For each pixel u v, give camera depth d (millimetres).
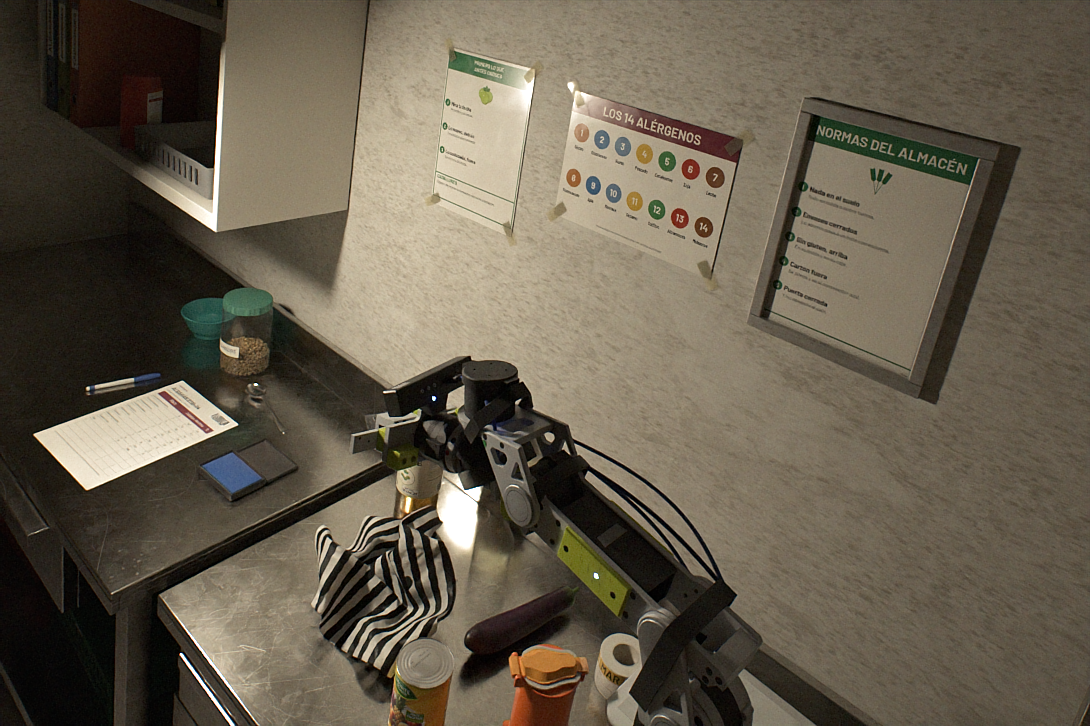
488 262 1408
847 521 1029
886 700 1020
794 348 1053
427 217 1501
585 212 1255
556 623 1217
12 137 2066
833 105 977
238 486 1373
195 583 1176
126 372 1665
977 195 881
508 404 809
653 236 1177
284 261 1842
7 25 1984
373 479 1524
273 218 1514
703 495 1169
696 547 1186
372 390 1633
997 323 892
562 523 745
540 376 1356
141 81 1666
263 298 1735
